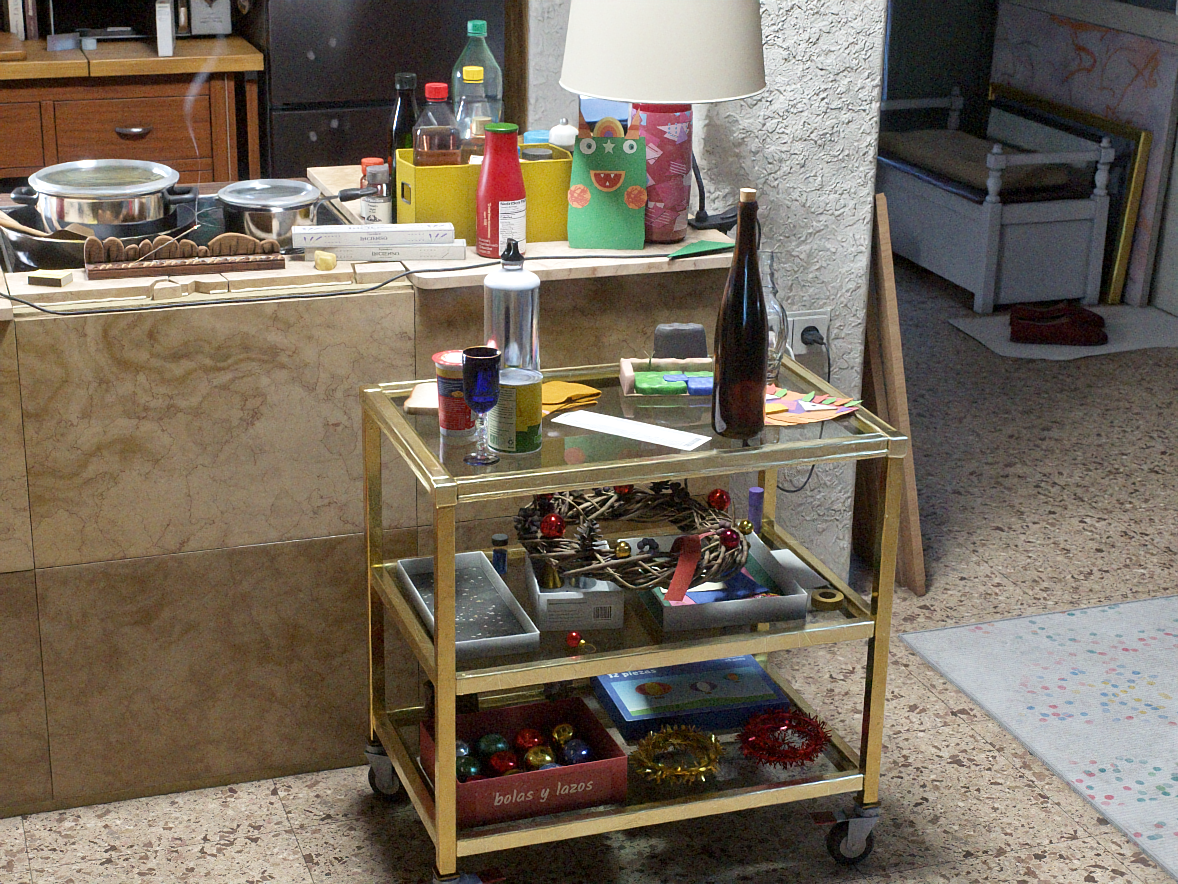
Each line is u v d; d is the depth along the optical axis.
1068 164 6.305
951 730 3.498
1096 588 4.090
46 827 3.140
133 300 3.002
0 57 4.705
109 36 4.989
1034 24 6.555
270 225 3.229
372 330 3.098
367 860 3.066
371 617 3.124
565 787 2.895
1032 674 3.698
